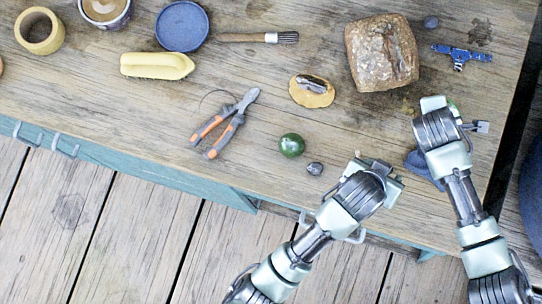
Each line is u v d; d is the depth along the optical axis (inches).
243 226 97.88
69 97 67.26
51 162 101.86
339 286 95.28
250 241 97.43
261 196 70.52
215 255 97.48
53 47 67.45
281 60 66.12
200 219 98.54
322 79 65.24
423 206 62.59
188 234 98.27
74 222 100.01
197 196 94.71
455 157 51.51
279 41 65.87
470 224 51.13
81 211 100.21
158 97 66.50
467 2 65.59
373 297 94.63
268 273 55.11
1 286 99.26
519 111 91.14
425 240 62.06
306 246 54.17
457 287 93.96
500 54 64.45
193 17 67.50
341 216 52.54
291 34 65.55
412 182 63.05
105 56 67.69
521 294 49.24
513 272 49.80
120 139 66.08
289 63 66.00
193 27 67.31
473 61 64.55
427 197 62.70
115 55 67.62
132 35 67.84
